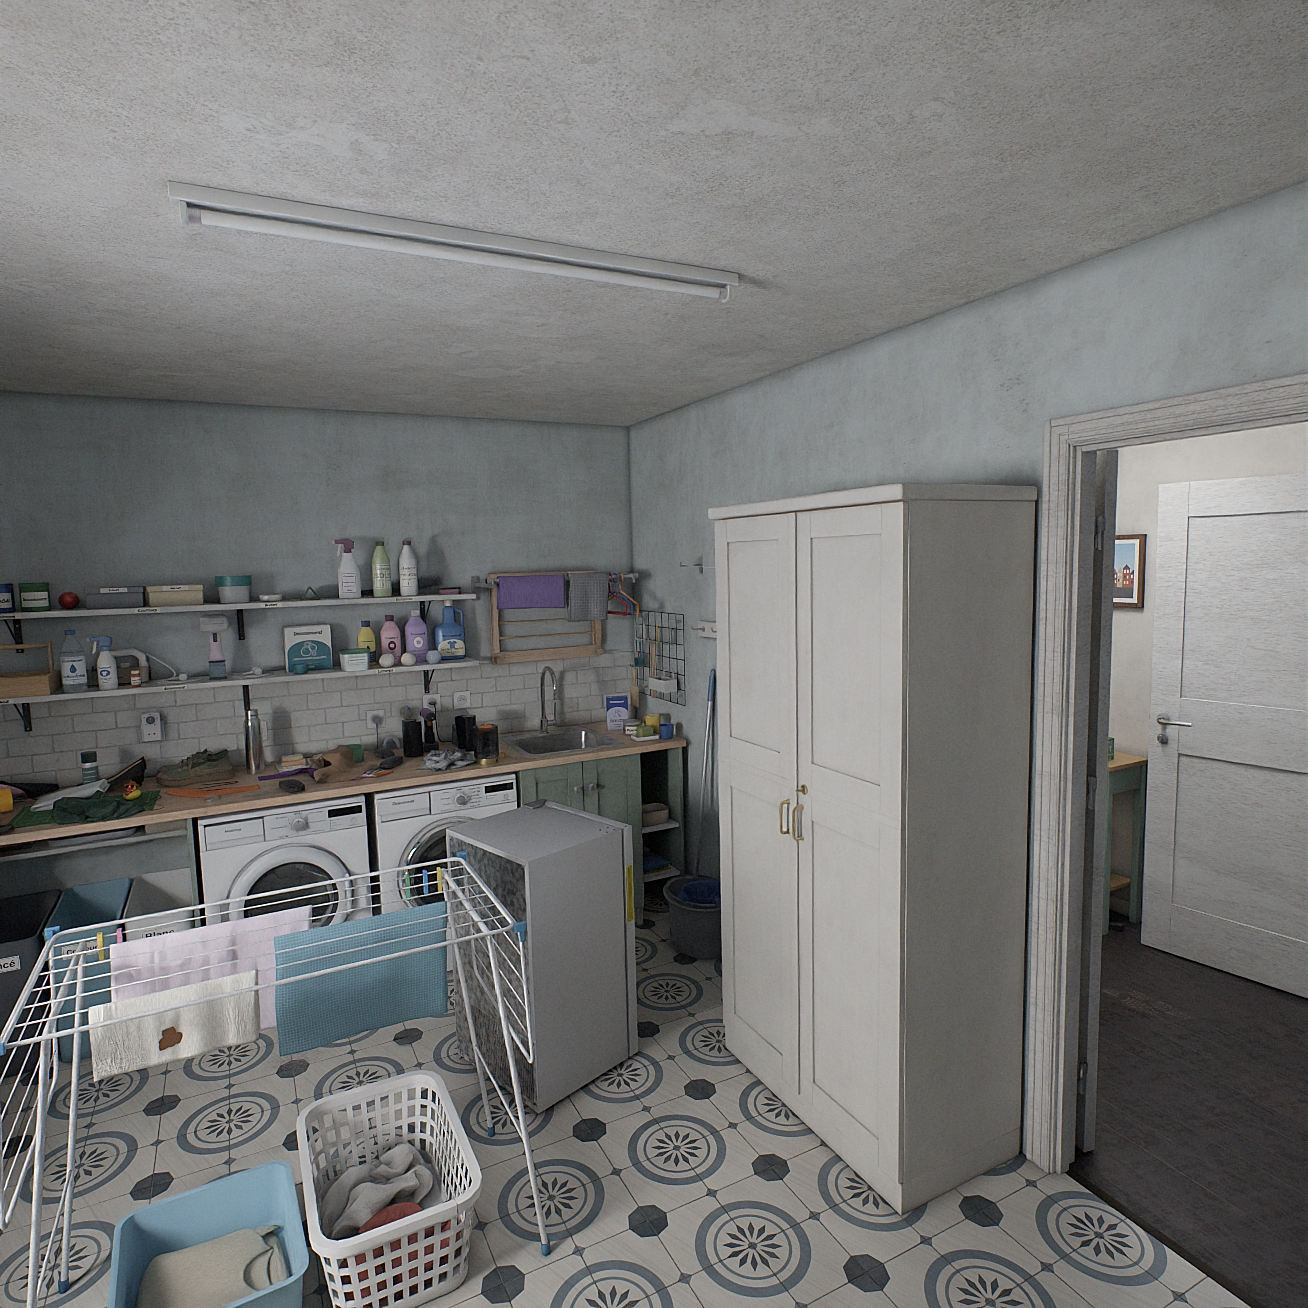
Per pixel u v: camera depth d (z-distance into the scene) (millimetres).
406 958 2076
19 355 2680
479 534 4085
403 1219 1904
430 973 2108
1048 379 2167
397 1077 2433
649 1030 3094
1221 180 1620
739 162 1496
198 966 1993
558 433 4231
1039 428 2201
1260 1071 2763
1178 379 1875
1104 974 3418
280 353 2737
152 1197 2330
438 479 3972
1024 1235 2126
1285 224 1669
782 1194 2282
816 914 2434
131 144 1379
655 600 4267
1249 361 1744
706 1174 2363
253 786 3304
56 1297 2016
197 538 3526
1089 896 2329
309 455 3701
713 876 3929
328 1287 1938
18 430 3216
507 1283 2022
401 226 1698
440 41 1129
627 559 4469
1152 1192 2257
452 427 3982
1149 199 1700
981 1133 2321
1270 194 1689
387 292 2155
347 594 3647
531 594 3896
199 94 1240
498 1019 2736
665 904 4221
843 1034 2360
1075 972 2308
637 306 2328
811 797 2403
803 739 2418
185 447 3479
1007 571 2182
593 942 2749
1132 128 1410
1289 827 3192
